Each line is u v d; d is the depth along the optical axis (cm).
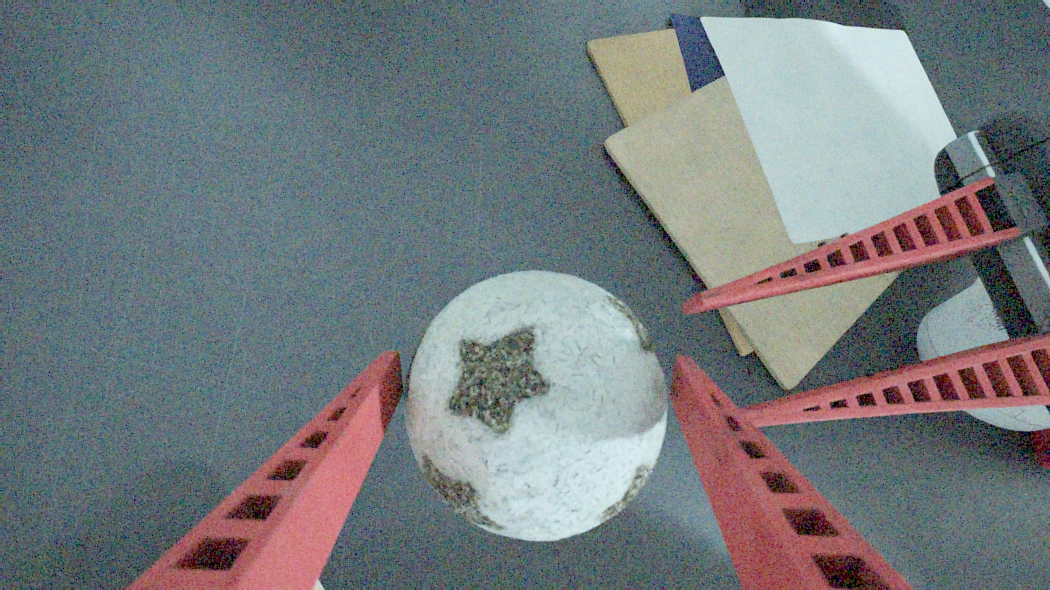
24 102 22.9
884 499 31.3
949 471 33.7
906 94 45.4
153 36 25.7
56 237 21.7
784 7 43.4
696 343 30.5
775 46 40.5
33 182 22.1
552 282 11.6
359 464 9.5
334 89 28.0
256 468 21.4
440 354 10.7
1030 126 15.1
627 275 30.4
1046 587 33.3
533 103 32.1
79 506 19.3
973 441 35.3
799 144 37.7
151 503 20.0
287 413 22.4
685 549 26.3
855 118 40.7
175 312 22.3
